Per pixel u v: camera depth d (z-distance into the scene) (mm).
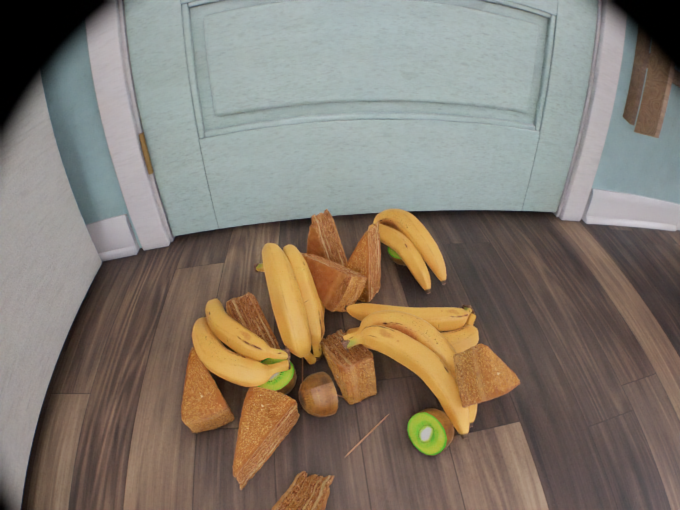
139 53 409
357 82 544
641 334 533
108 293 608
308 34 464
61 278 477
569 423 427
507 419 439
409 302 585
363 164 663
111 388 460
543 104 583
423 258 598
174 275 638
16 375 336
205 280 626
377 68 527
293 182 671
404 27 469
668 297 606
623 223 799
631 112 546
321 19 445
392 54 508
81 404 435
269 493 375
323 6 427
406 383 482
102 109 451
